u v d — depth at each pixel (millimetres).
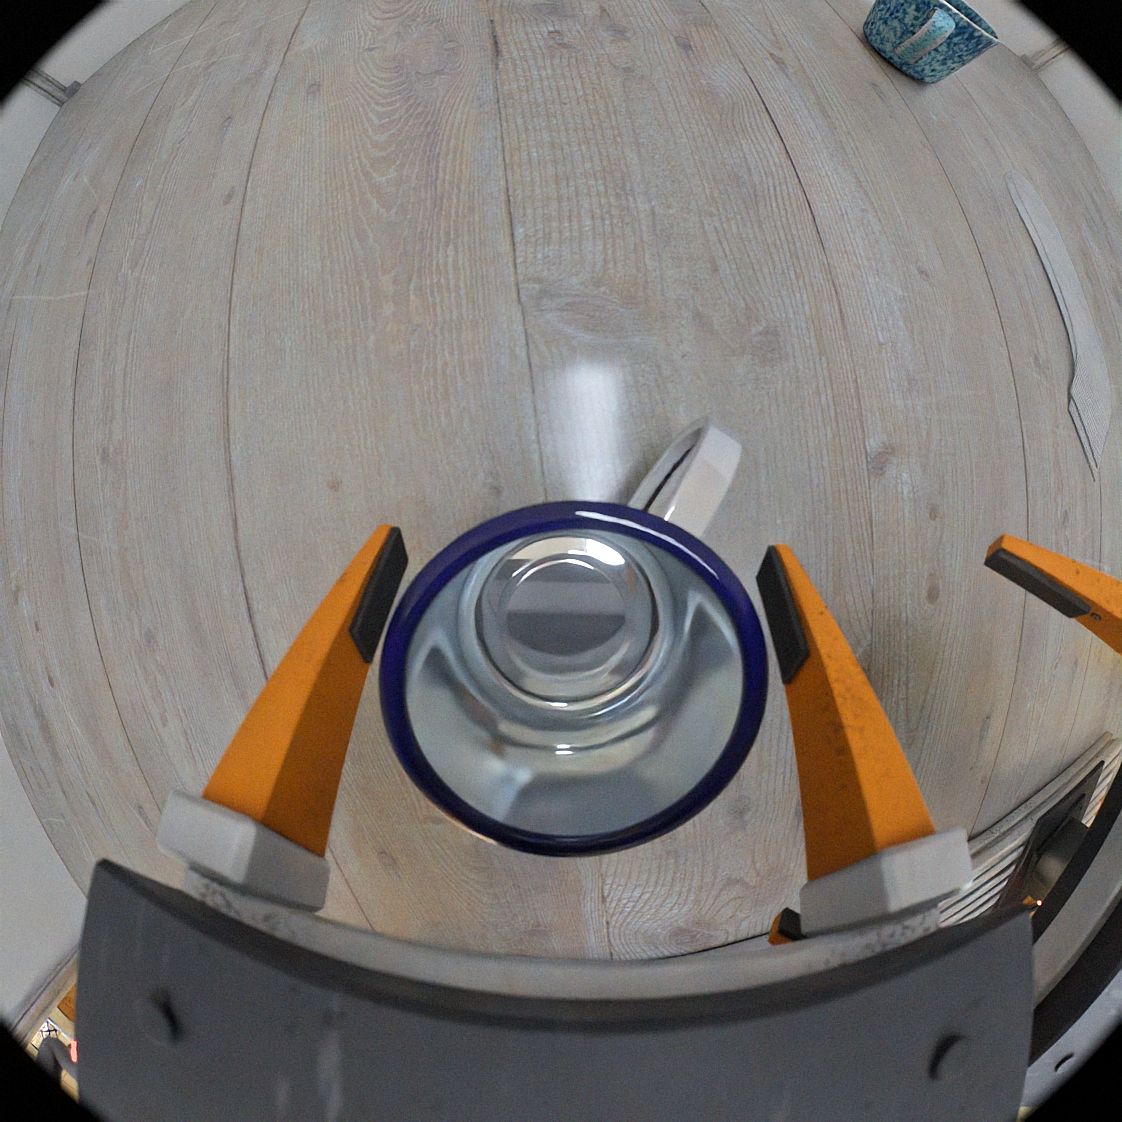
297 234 153
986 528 177
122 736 185
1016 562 70
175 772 188
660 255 160
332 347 162
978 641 186
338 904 200
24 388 151
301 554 173
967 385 167
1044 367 164
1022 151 132
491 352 164
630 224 157
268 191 148
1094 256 145
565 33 136
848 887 53
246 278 155
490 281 160
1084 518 178
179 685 181
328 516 172
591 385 167
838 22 122
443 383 166
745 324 164
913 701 189
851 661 80
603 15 132
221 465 167
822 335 165
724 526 175
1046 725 200
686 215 157
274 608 176
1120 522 180
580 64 141
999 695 192
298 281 157
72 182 123
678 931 206
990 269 156
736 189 154
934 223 153
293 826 63
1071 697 198
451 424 168
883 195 152
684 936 207
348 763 186
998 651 188
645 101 146
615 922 203
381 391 165
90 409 159
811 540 176
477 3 128
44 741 188
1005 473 174
